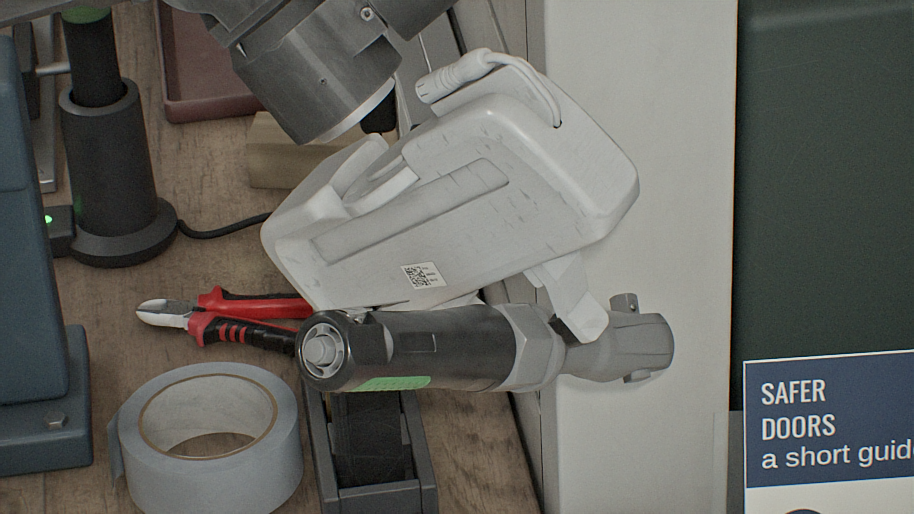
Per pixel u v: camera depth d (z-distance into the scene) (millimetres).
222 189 1728
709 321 1299
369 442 1371
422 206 1004
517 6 1269
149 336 1581
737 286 1397
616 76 1202
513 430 1479
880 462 1054
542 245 971
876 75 1321
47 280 1427
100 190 1626
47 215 1670
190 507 1404
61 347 1458
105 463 1471
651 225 1257
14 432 1453
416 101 1484
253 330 1555
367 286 1060
